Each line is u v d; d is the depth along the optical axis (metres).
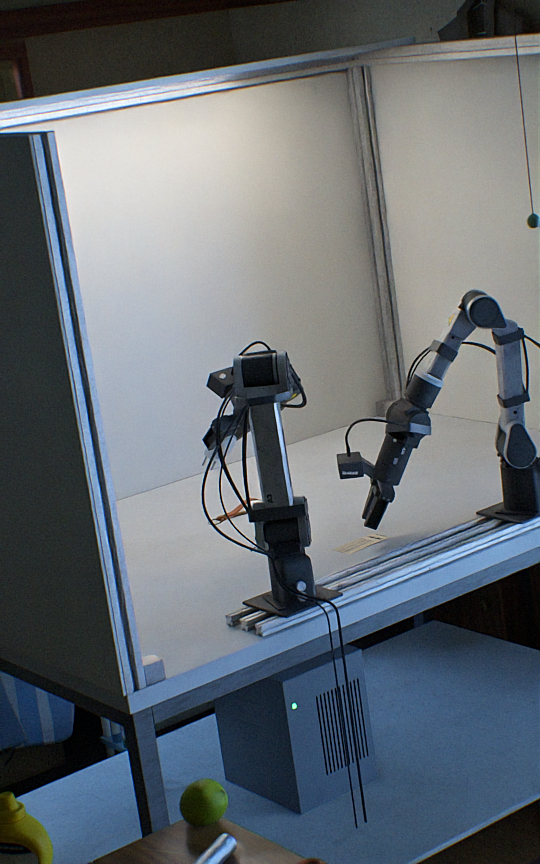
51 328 2.712
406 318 4.376
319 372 4.311
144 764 2.896
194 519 3.764
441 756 3.785
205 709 4.616
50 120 3.769
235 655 2.974
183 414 4.075
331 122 4.242
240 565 3.419
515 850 3.819
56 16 5.230
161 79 3.677
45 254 2.667
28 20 5.175
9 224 2.731
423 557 3.259
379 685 4.209
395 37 5.044
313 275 4.263
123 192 3.903
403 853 3.389
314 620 3.073
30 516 2.935
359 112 4.251
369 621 3.167
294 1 5.359
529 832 3.889
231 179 4.080
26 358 2.801
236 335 4.142
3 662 3.209
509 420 3.384
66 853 3.572
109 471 2.774
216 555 3.500
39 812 3.774
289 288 4.223
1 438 2.944
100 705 2.949
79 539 2.820
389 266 4.358
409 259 4.309
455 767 3.724
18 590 3.044
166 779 3.852
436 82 4.073
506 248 4.035
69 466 2.782
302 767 3.588
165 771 3.893
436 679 4.199
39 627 3.017
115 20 5.355
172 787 3.809
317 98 4.207
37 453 2.856
